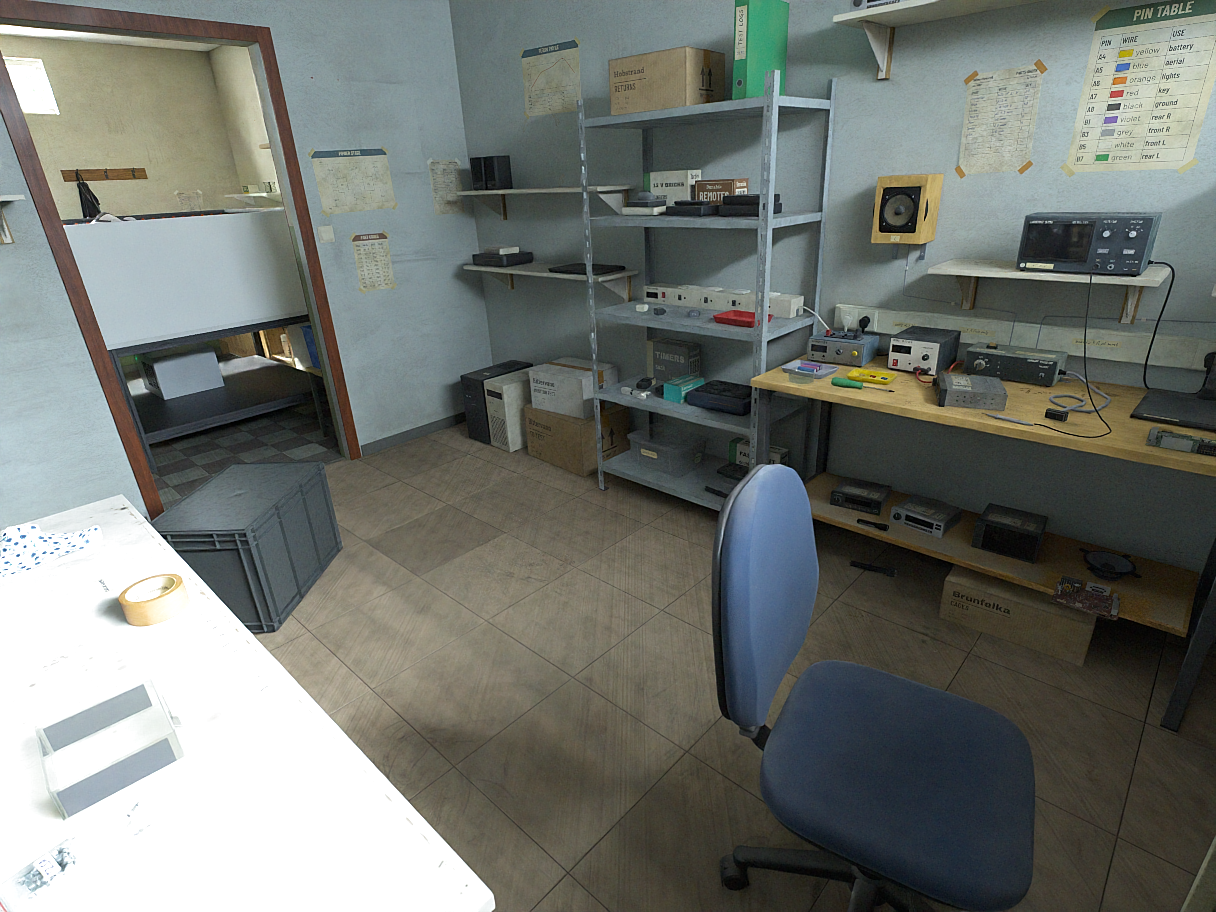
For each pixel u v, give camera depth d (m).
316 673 2.167
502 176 3.566
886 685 1.383
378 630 2.362
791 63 2.487
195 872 0.758
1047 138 2.038
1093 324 2.109
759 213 2.267
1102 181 1.981
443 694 2.051
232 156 6.228
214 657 1.108
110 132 5.541
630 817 1.630
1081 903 1.395
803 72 2.468
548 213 3.620
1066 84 1.967
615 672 2.107
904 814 1.110
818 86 2.448
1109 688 1.948
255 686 1.039
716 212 2.621
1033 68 2.005
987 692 1.956
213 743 0.935
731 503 1.112
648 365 3.272
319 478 2.728
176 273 3.638
